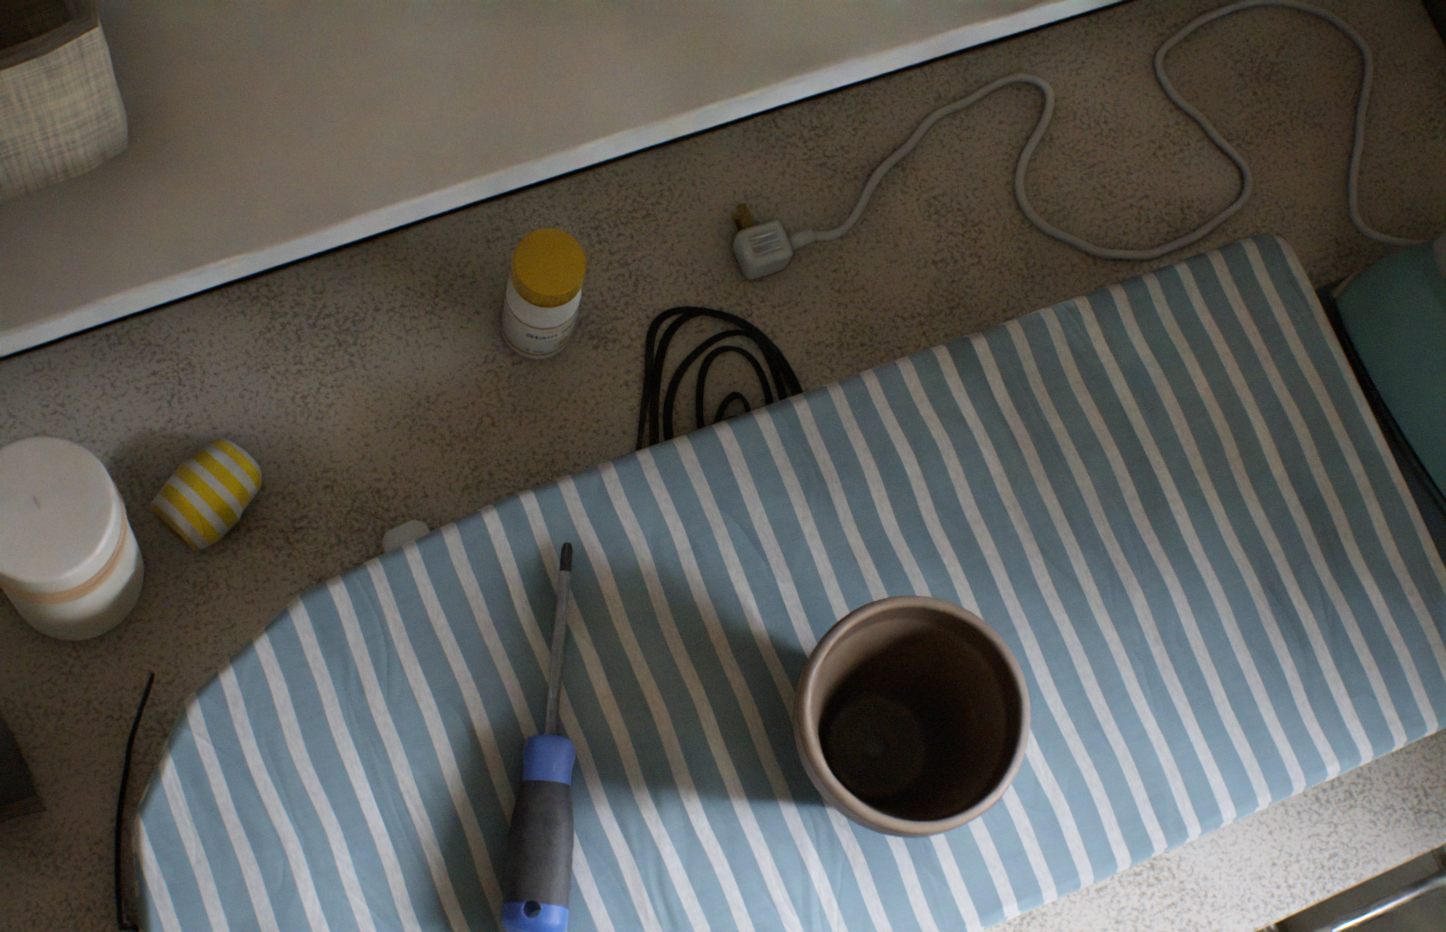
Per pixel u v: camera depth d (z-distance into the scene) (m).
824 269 1.337
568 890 1.078
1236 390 1.234
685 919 1.106
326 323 1.281
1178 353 1.235
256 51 0.718
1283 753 1.178
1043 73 1.398
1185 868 1.268
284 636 1.115
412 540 1.146
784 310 1.326
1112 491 1.205
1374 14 1.451
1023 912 1.140
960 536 1.185
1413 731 1.194
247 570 1.234
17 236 0.688
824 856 1.126
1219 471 1.218
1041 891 1.138
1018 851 1.142
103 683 1.204
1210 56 1.421
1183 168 1.395
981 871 1.136
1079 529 1.196
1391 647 1.205
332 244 0.718
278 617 1.119
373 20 0.727
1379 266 1.320
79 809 1.183
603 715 1.129
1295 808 1.288
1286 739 1.181
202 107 0.710
